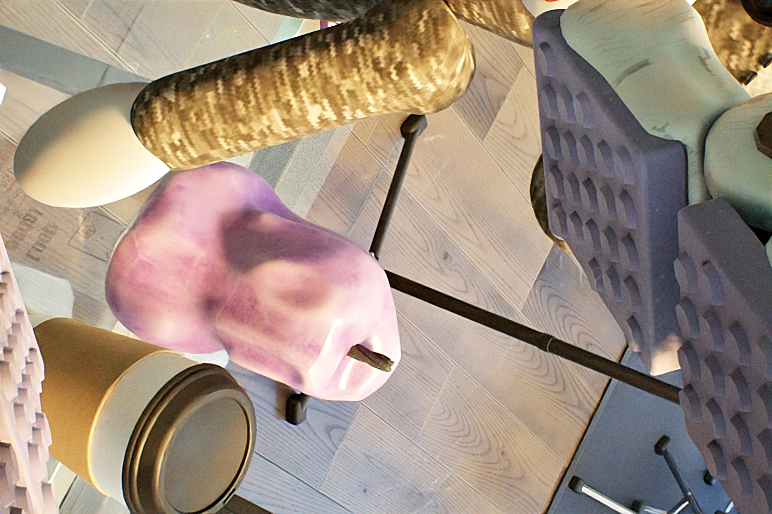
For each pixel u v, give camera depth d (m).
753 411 0.120
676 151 0.129
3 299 0.134
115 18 2.123
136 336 0.846
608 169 0.136
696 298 0.125
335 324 0.723
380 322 0.748
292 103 0.490
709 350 0.125
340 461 2.910
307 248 0.743
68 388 0.684
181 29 2.228
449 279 3.016
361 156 2.664
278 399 2.693
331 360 0.727
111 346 0.694
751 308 0.114
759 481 0.121
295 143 0.868
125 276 0.753
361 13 0.515
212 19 2.272
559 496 3.701
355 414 2.900
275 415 2.700
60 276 2.192
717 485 4.522
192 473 0.680
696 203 0.133
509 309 3.241
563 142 0.146
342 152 2.618
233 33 2.316
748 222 0.124
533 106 3.063
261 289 0.732
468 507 3.368
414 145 2.708
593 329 3.583
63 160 0.512
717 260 0.119
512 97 2.991
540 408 3.494
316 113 0.490
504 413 3.366
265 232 0.754
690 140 0.130
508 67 2.946
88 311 2.257
